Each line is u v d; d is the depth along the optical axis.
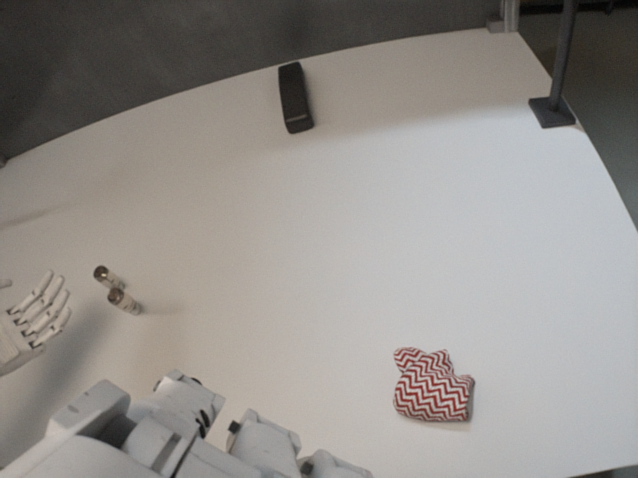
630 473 0.839
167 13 0.665
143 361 0.497
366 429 0.390
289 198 0.581
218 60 0.768
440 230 0.492
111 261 0.609
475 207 0.496
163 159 0.712
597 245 0.423
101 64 0.743
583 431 0.326
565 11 0.397
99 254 0.625
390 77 0.675
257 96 0.740
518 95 0.582
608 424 0.321
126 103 0.840
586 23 1.865
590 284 0.403
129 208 0.665
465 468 0.344
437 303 0.444
